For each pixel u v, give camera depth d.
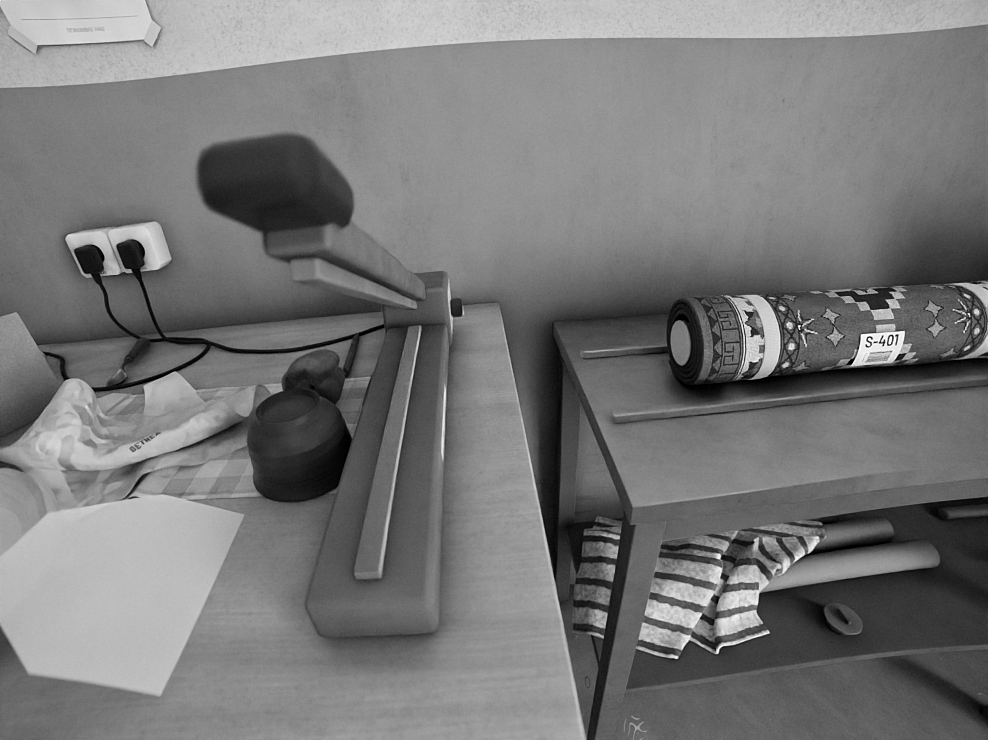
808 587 0.918
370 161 0.767
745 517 0.540
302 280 0.241
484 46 0.692
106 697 0.285
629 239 0.859
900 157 0.802
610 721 0.774
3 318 0.567
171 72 0.674
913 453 0.518
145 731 0.266
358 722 0.269
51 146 0.711
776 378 0.691
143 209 0.771
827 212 0.848
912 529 1.021
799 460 0.526
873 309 0.626
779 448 0.548
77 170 0.731
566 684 0.285
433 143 0.760
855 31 0.701
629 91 0.734
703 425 0.602
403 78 0.708
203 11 0.640
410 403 0.508
